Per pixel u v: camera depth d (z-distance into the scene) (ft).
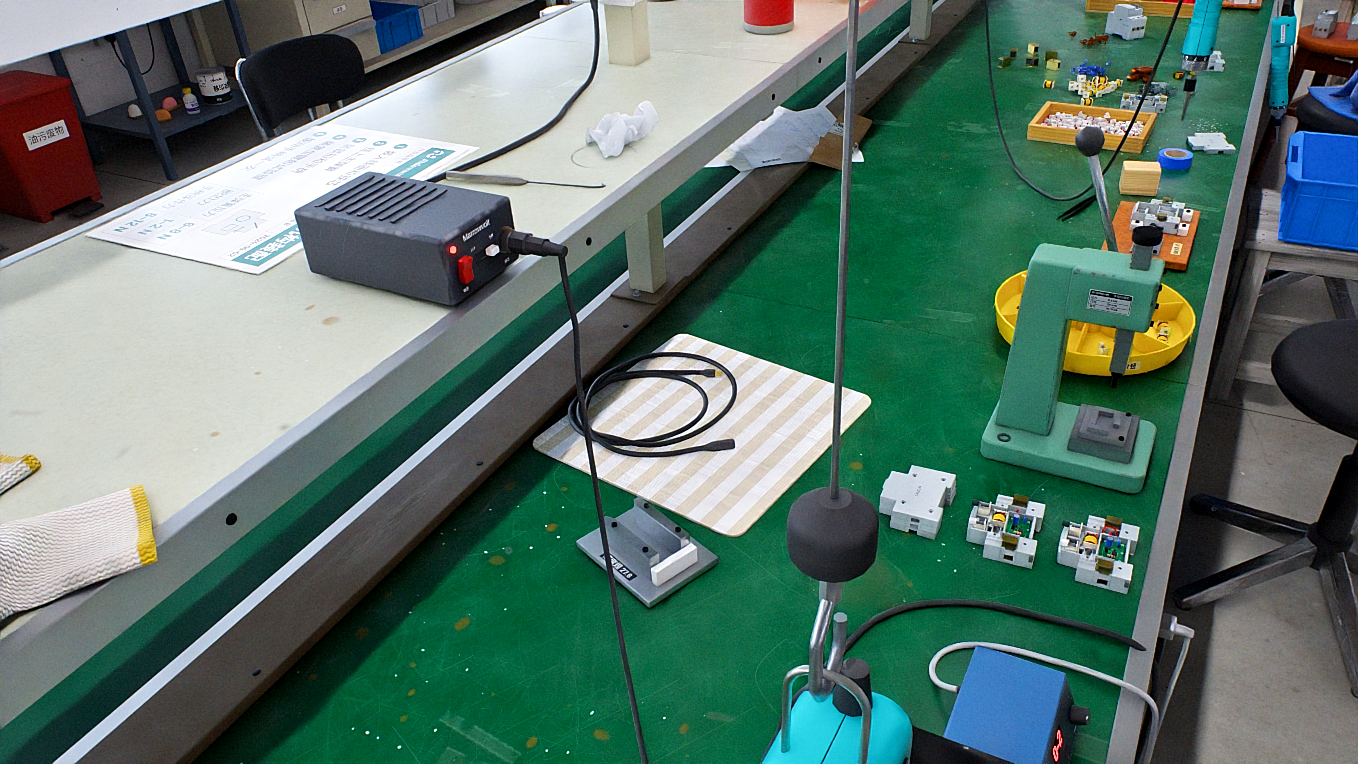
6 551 1.821
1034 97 6.977
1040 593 3.243
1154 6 8.353
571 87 4.095
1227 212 5.381
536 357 4.483
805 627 3.171
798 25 4.671
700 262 5.138
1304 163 7.899
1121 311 3.373
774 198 5.794
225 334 2.593
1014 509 3.503
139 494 2.024
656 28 4.745
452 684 3.055
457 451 3.936
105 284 2.852
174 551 1.976
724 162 6.297
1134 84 7.082
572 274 5.182
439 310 2.644
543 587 3.368
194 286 2.818
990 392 4.157
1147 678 2.951
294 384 2.386
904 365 4.350
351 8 14.249
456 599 3.342
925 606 3.207
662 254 4.865
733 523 3.561
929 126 6.634
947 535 3.480
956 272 5.004
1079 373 4.239
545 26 4.863
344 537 3.560
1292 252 7.353
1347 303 8.857
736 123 3.798
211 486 2.086
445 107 3.964
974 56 7.782
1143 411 4.004
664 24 4.795
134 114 13.293
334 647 3.199
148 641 3.262
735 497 3.675
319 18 13.803
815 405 4.119
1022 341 3.612
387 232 2.585
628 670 2.867
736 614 3.229
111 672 3.165
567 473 3.855
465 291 2.641
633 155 3.465
